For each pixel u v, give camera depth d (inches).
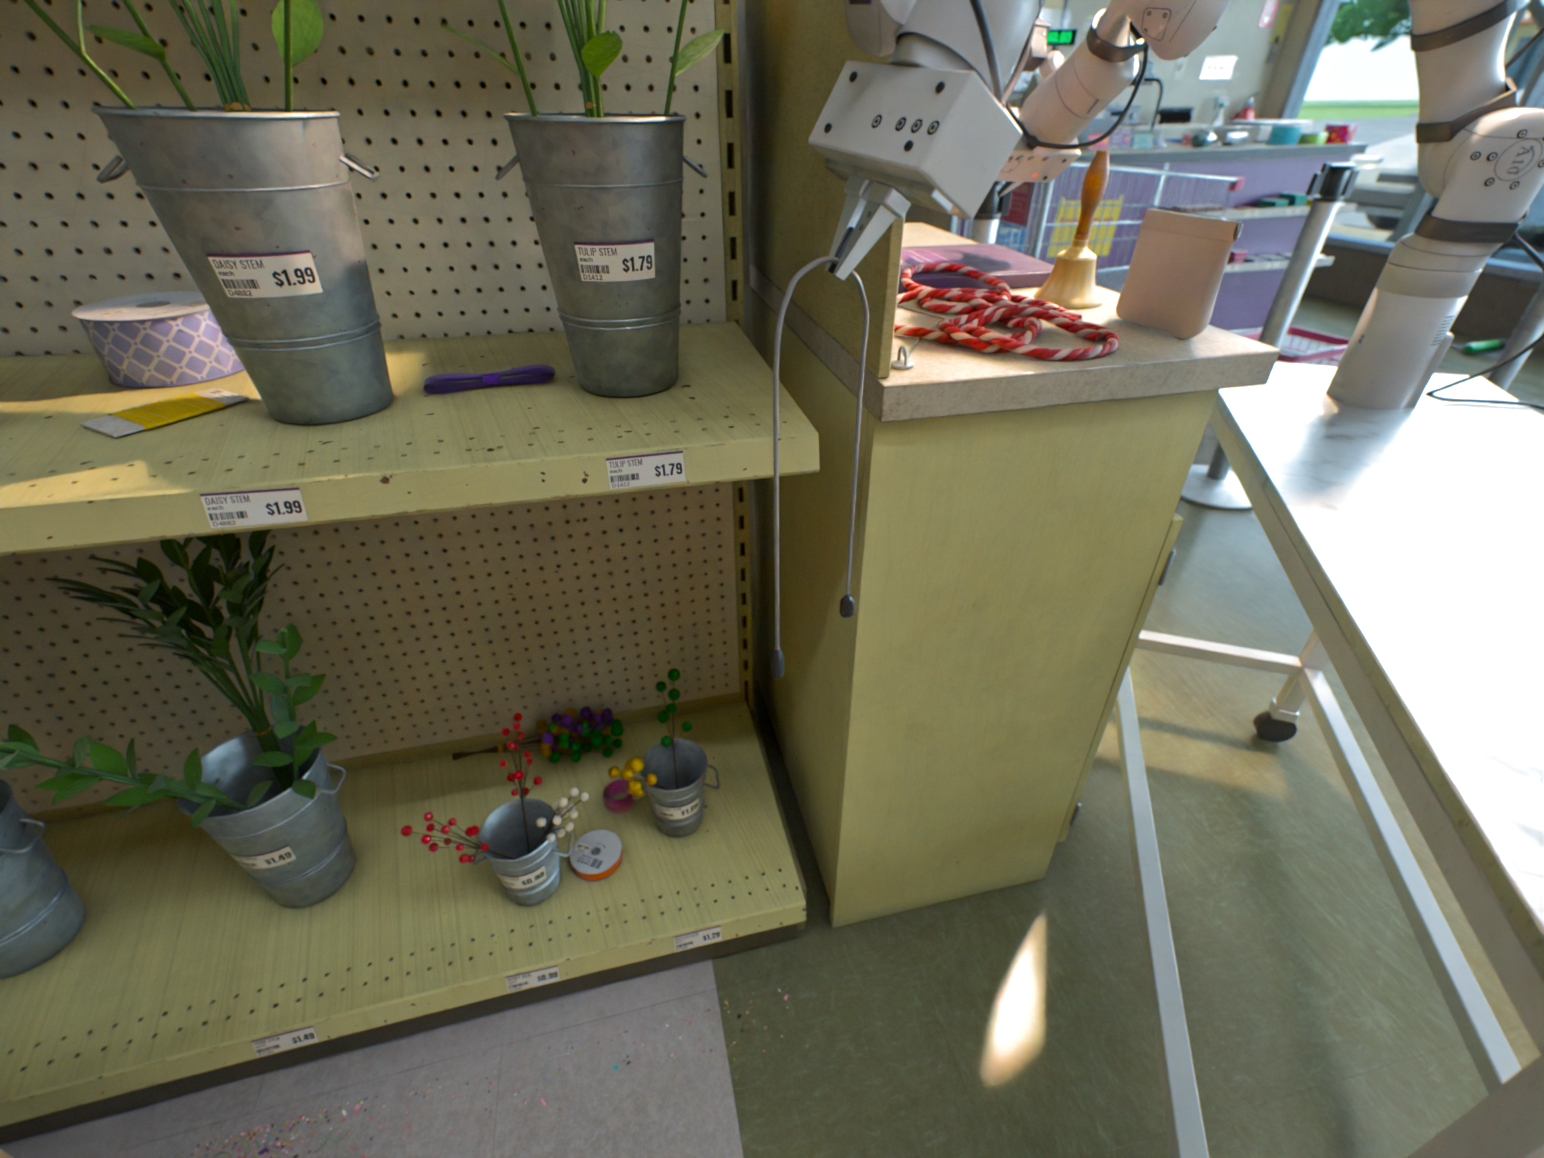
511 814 40.00
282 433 25.05
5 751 23.80
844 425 29.67
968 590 32.06
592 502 41.74
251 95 28.84
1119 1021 40.90
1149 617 72.26
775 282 37.73
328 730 46.04
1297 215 121.71
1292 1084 38.55
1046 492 30.04
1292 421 36.98
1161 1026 33.27
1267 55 185.86
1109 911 46.29
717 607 48.13
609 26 30.23
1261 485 32.52
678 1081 38.31
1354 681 22.53
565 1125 36.75
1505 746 18.69
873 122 17.96
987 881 46.62
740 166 34.29
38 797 43.73
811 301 31.92
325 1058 39.35
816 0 26.55
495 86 30.40
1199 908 46.54
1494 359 141.01
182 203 21.04
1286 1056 39.63
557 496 23.96
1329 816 52.56
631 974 42.26
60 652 39.22
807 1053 39.40
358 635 42.85
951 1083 38.29
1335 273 179.74
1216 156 111.95
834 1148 35.97
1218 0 27.70
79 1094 33.59
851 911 44.63
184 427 25.40
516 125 23.17
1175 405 29.17
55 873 37.66
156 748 43.80
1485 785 17.64
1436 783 18.20
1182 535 85.75
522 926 39.11
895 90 17.61
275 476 22.26
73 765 26.19
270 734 38.18
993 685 36.07
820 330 31.18
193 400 26.92
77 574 37.26
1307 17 179.04
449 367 31.21
